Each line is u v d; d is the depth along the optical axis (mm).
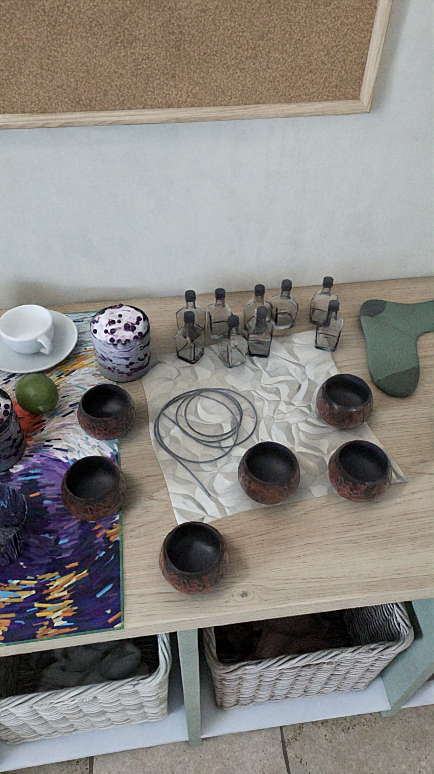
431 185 1038
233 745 1395
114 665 1354
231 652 1437
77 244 1028
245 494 838
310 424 926
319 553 780
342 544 789
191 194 986
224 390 972
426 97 921
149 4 768
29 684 1386
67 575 753
